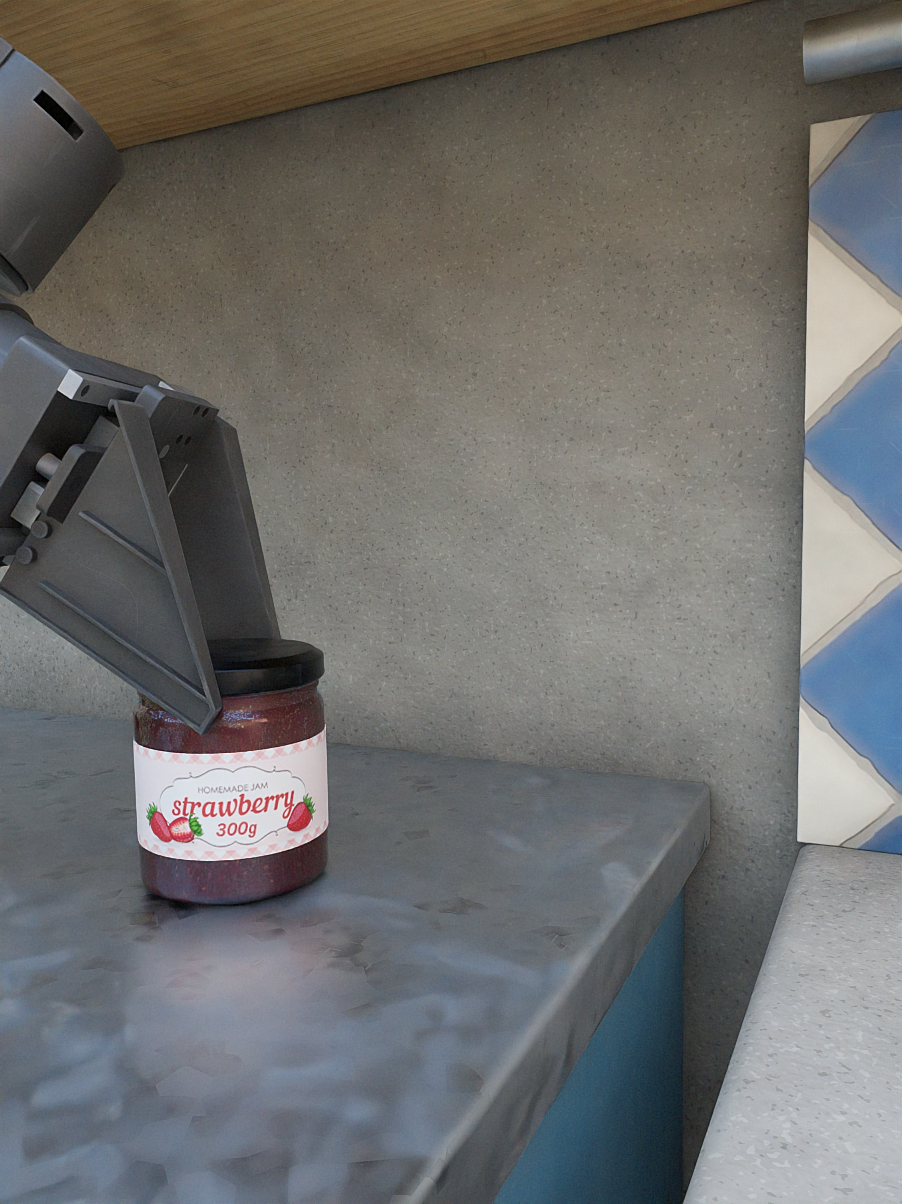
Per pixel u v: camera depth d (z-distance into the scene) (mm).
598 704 470
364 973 266
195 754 305
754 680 437
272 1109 207
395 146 490
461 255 479
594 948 283
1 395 283
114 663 302
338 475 522
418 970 268
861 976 301
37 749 526
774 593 429
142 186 561
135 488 295
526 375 470
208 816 307
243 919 303
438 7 405
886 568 395
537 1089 240
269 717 310
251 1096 211
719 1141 226
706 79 422
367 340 507
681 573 446
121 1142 197
